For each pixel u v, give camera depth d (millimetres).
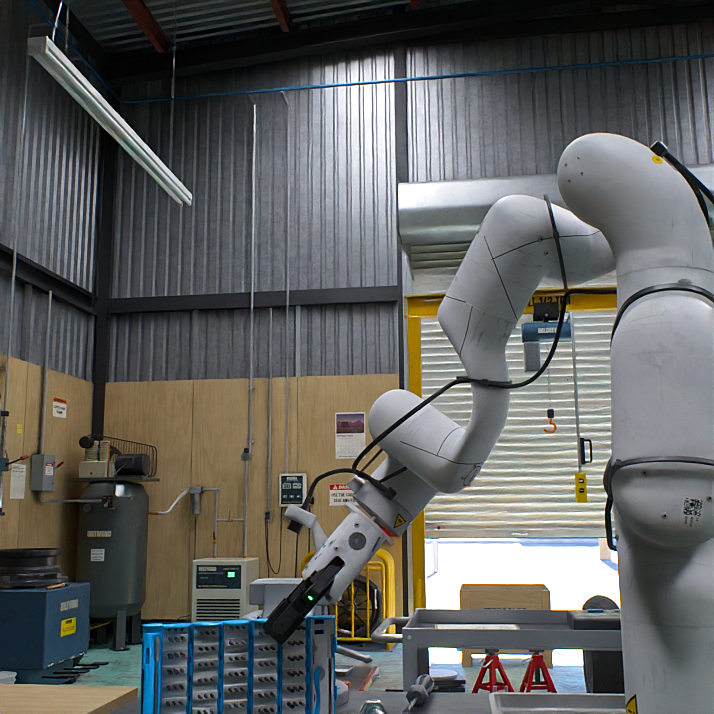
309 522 1004
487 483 7562
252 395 8043
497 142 8216
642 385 656
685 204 742
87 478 7482
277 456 7908
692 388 643
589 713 1101
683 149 7935
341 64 8578
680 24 8147
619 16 8175
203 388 8124
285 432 7937
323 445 7865
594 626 2144
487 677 5880
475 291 895
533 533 7402
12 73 7181
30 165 7378
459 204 7601
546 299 6914
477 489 7560
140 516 7469
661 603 692
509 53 8343
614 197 758
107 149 8705
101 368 8302
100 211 8677
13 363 6874
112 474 7734
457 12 8328
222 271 8376
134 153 6086
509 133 8226
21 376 6987
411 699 1163
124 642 7220
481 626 2353
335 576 963
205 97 8731
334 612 7591
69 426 7771
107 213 8580
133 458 7524
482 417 902
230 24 8603
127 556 7314
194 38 8783
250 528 7828
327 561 965
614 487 665
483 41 8404
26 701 1220
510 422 7626
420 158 8287
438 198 7648
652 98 8061
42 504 7250
